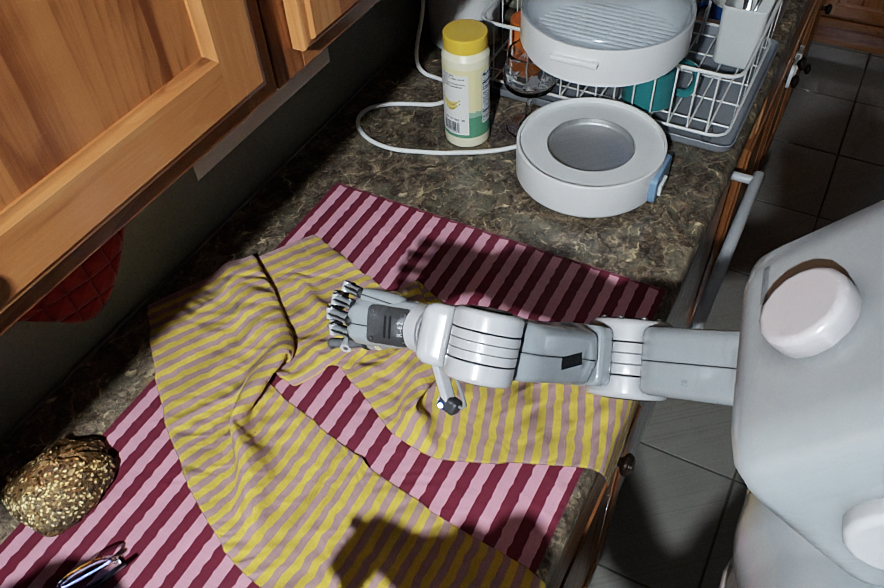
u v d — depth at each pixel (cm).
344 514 83.1
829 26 291.9
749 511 50.0
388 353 97.2
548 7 105.8
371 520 82.6
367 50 134.9
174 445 89.9
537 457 86.7
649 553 172.5
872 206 37.3
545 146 113.7
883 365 30.7
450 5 136.2
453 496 84.2
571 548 93.4
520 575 77.9
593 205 108.2
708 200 113.7
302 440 89.5
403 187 118.6
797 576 43.7
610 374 74.2
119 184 51.7
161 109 52.8
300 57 68.0
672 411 196.5
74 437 91.5
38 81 44.7
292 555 80.4
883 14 280.2
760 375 35.8
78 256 53.3
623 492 182.5
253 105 64.5
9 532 83.9
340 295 71.7
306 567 79.4
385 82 137.7
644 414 160.2
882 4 278.8
